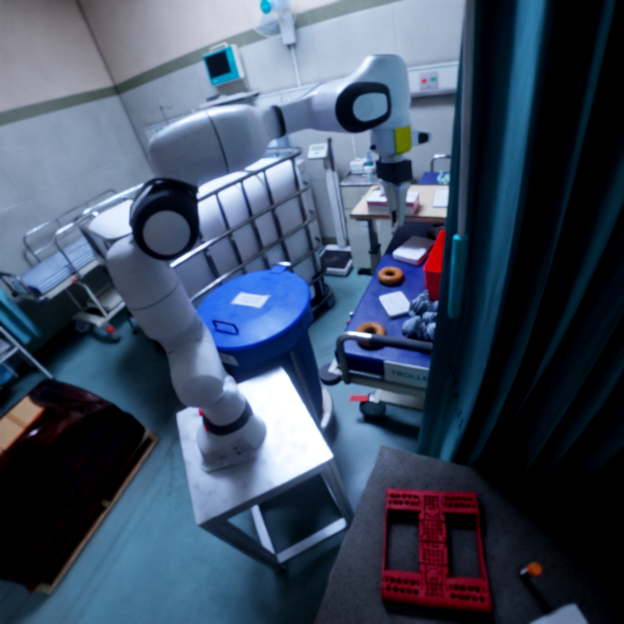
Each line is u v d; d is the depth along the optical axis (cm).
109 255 49.6
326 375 109.4
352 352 103.4
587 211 32.3
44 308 275.2
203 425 84.8
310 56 215.5
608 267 35.3
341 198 272.6
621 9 23.8
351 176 237.2
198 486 80.2
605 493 57.7
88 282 311.7
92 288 316.6
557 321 38.6
